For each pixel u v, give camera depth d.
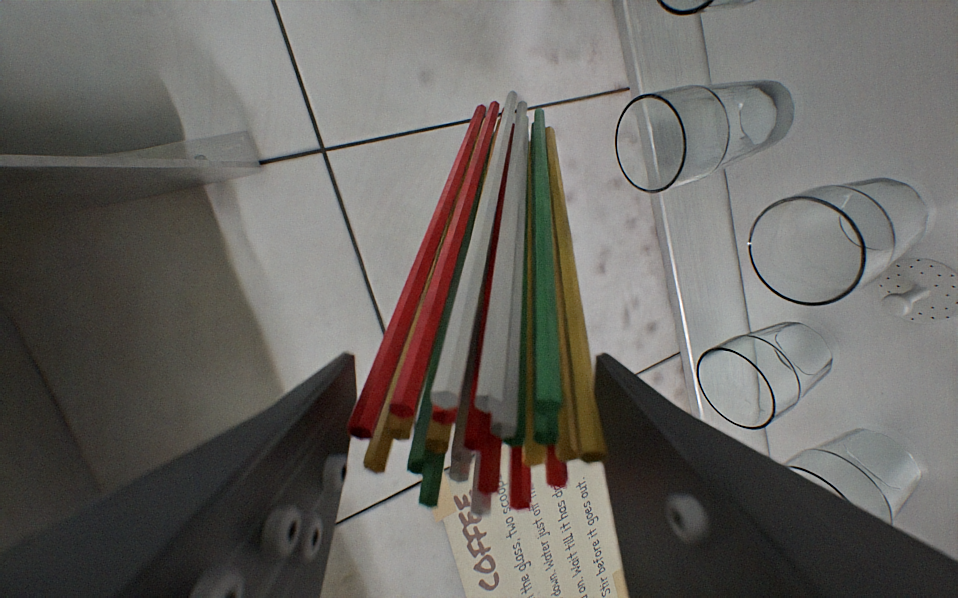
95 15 0.247
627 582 0.084
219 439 0.065
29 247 0.244
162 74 0.261
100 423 0.263
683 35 0.392
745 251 0.431
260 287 0.290
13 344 0.234
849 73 0.315
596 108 0.381
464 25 0.330
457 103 0.332
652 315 0.425
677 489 0.065
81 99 0.247
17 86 0.237
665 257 0.416
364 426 0.094
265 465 0.063
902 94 0.294
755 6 0.354
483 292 0.151
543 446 0.110
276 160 0.290
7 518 0.191
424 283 0.133
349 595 0.331
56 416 0.247
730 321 0.446
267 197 0.288
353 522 0.328
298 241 0.297
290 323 0.299
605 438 0.096
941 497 0.350
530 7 0.349
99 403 0.262
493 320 0.107
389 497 0.340
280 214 0.291
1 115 0.235
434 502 0.120
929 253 0.308
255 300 0.290
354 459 0.324
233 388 0.289
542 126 0.223
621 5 0.368
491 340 0.101
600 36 0.376
